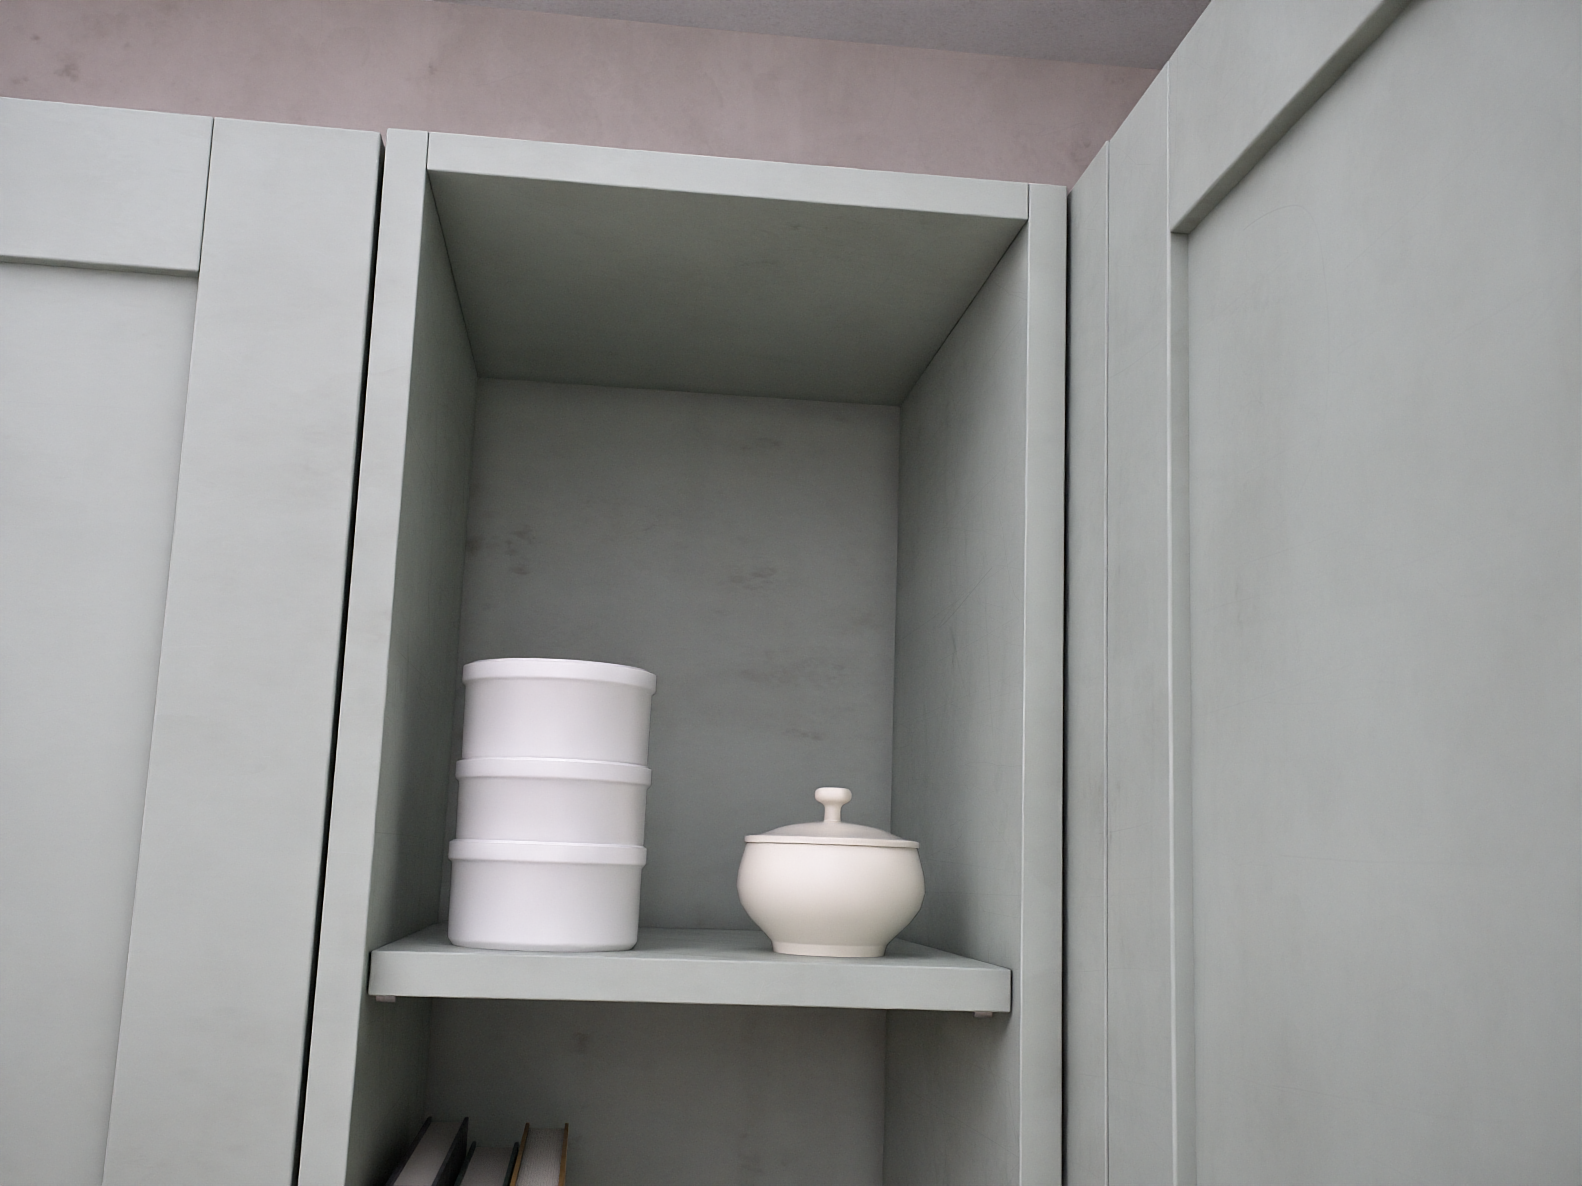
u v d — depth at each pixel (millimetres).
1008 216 717
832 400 1008
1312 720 468
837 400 1007
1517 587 368
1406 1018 407
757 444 1001
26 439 659
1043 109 1081
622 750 705
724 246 762
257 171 680
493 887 682
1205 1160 531
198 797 636
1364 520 443
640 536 982
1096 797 639
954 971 671
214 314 668
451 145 692
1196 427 574
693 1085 933
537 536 975
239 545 654
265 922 631
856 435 1009
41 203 668
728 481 994
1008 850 692
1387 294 437
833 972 665
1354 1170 430
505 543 972
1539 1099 350
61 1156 616
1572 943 341
